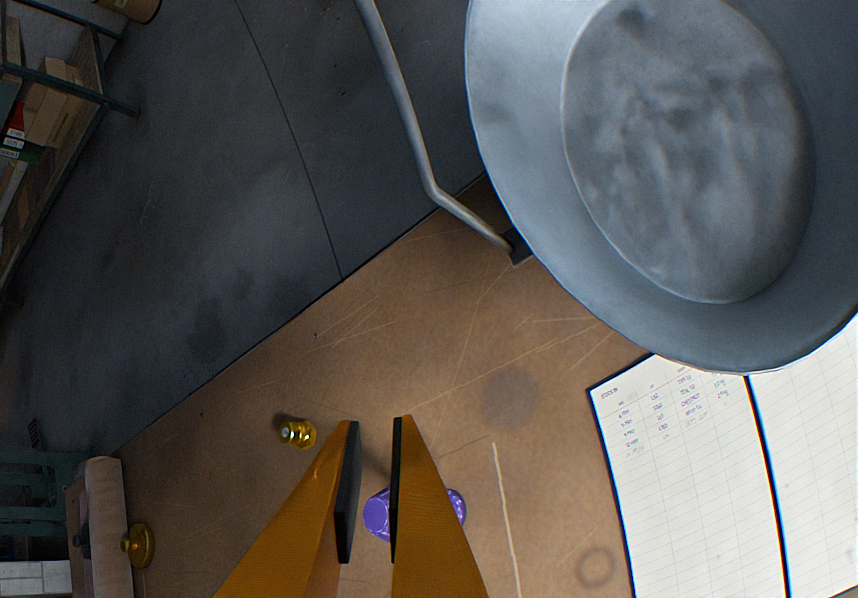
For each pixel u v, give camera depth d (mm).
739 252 99
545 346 380
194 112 2218
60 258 3611
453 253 471
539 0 167
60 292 3590
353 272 1492
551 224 189
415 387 526
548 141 198
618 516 309
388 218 1348
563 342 361
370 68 1336
